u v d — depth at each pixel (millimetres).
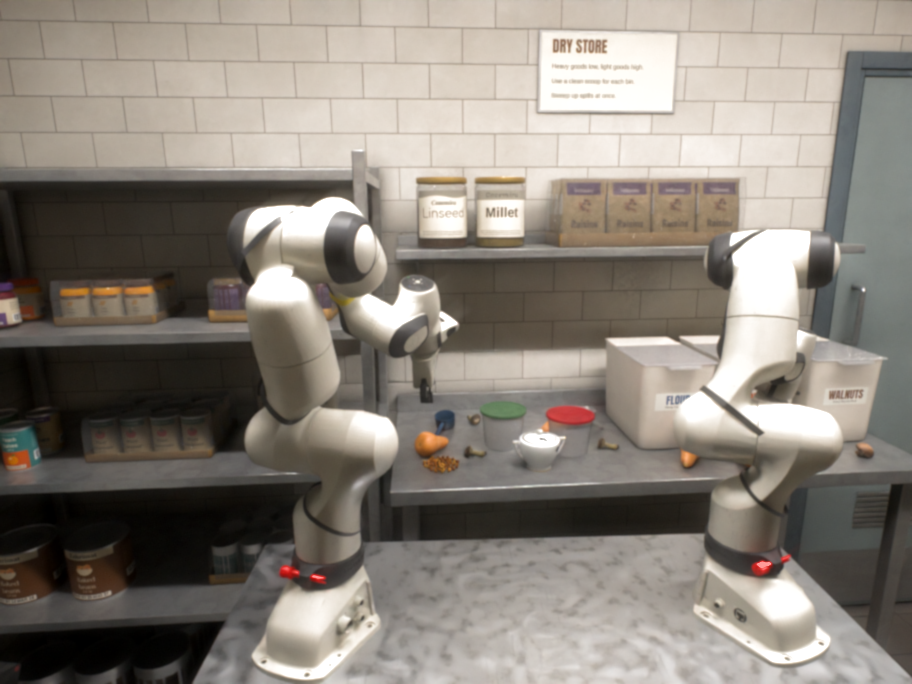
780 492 939
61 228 1761
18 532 1593
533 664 917
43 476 1410
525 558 1195
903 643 2120
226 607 1506
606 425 1824
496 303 1919
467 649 950
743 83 1822
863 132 1889
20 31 1635
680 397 1599
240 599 1076
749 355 945
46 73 1664
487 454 1615
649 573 1143
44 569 1537
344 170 1267
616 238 1673
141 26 1656
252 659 924
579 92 1783
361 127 1763
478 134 1794
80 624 1463
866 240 1973
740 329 962
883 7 1803
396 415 1980
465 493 1419
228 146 1746
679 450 1632
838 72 1837
